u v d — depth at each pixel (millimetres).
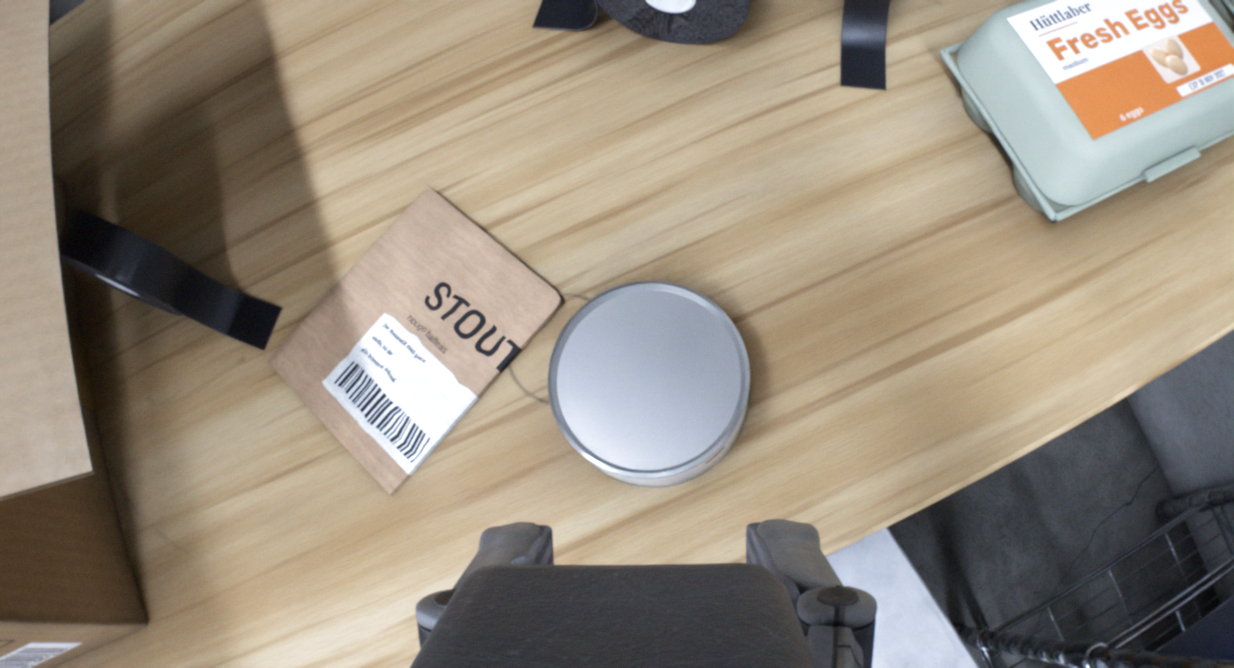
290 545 385
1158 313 367
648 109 432
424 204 427
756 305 394
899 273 390
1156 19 339
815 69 428
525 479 382
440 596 118
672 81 436
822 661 99
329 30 479
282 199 445
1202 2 339
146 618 381
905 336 381
